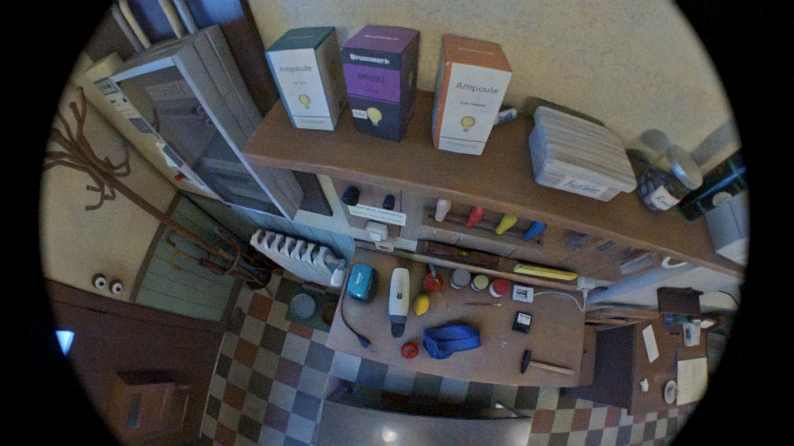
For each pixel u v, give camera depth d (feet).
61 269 1.474
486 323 2.975
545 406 4.528
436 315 3.043
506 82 0.611
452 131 0.822
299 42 0.666
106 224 2.175
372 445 3.298
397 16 0.793
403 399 4.847
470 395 4.834
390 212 2.236
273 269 5.964
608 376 3.373
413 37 0.654
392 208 1.923
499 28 0.731
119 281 2.418
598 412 4.211
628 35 0.524
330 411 3.576
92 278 1.947
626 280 2.386
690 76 0.489
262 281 5.731
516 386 4.849
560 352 2.725
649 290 2.094
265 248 3.589
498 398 4.751
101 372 1.894
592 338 3.914
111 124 1.954
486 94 0.662
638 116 0.779
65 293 1.496
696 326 2.706
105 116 1.794
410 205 2.038
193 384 4.091
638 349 2.876
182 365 3.837
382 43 0.634
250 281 5.721
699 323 2.705
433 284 2.951
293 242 3.713
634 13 0.447
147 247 3.008
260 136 0.981
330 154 0.920
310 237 3.815
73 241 1.652
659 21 0.415
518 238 2.070
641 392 2.505
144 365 2.801
